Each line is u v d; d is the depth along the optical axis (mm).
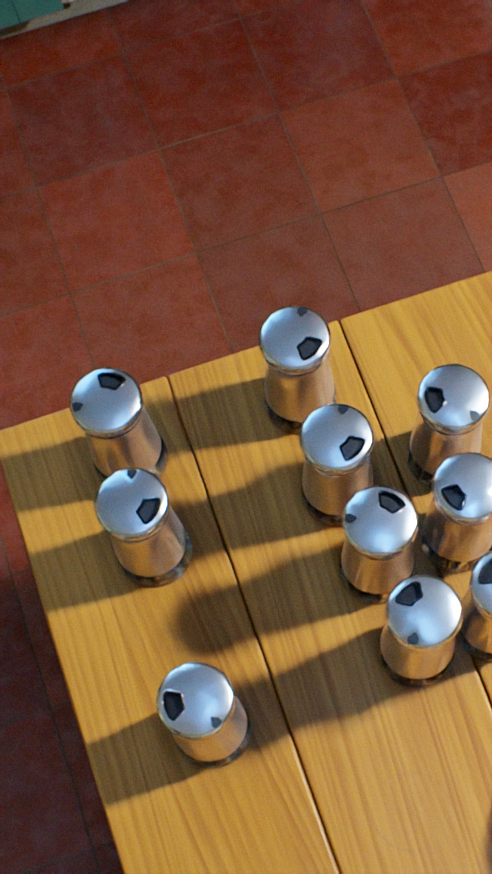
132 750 1005
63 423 1089
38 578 1047
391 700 1017
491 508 937
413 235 2006
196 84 2094
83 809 1738
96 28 2130
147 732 1009
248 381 1100
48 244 2003
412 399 1095
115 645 1030
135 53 2113
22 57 2112
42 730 1771
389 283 1980
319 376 1008
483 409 961
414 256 1994
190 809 991
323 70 2101
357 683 1021
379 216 2017
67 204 2025
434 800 993
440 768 1000
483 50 2114
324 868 977
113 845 1723
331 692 1019
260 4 2143
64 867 1713
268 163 2047
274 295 1974
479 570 923
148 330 1956
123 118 2074
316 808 1089
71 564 1051
